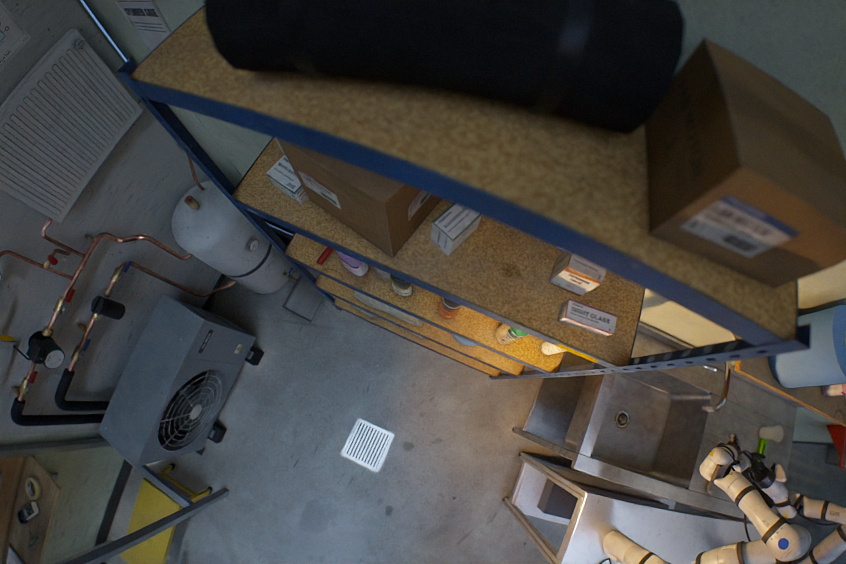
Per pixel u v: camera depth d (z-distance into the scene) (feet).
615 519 3.301
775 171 0.668
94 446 4.274
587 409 4.011
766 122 0.734
